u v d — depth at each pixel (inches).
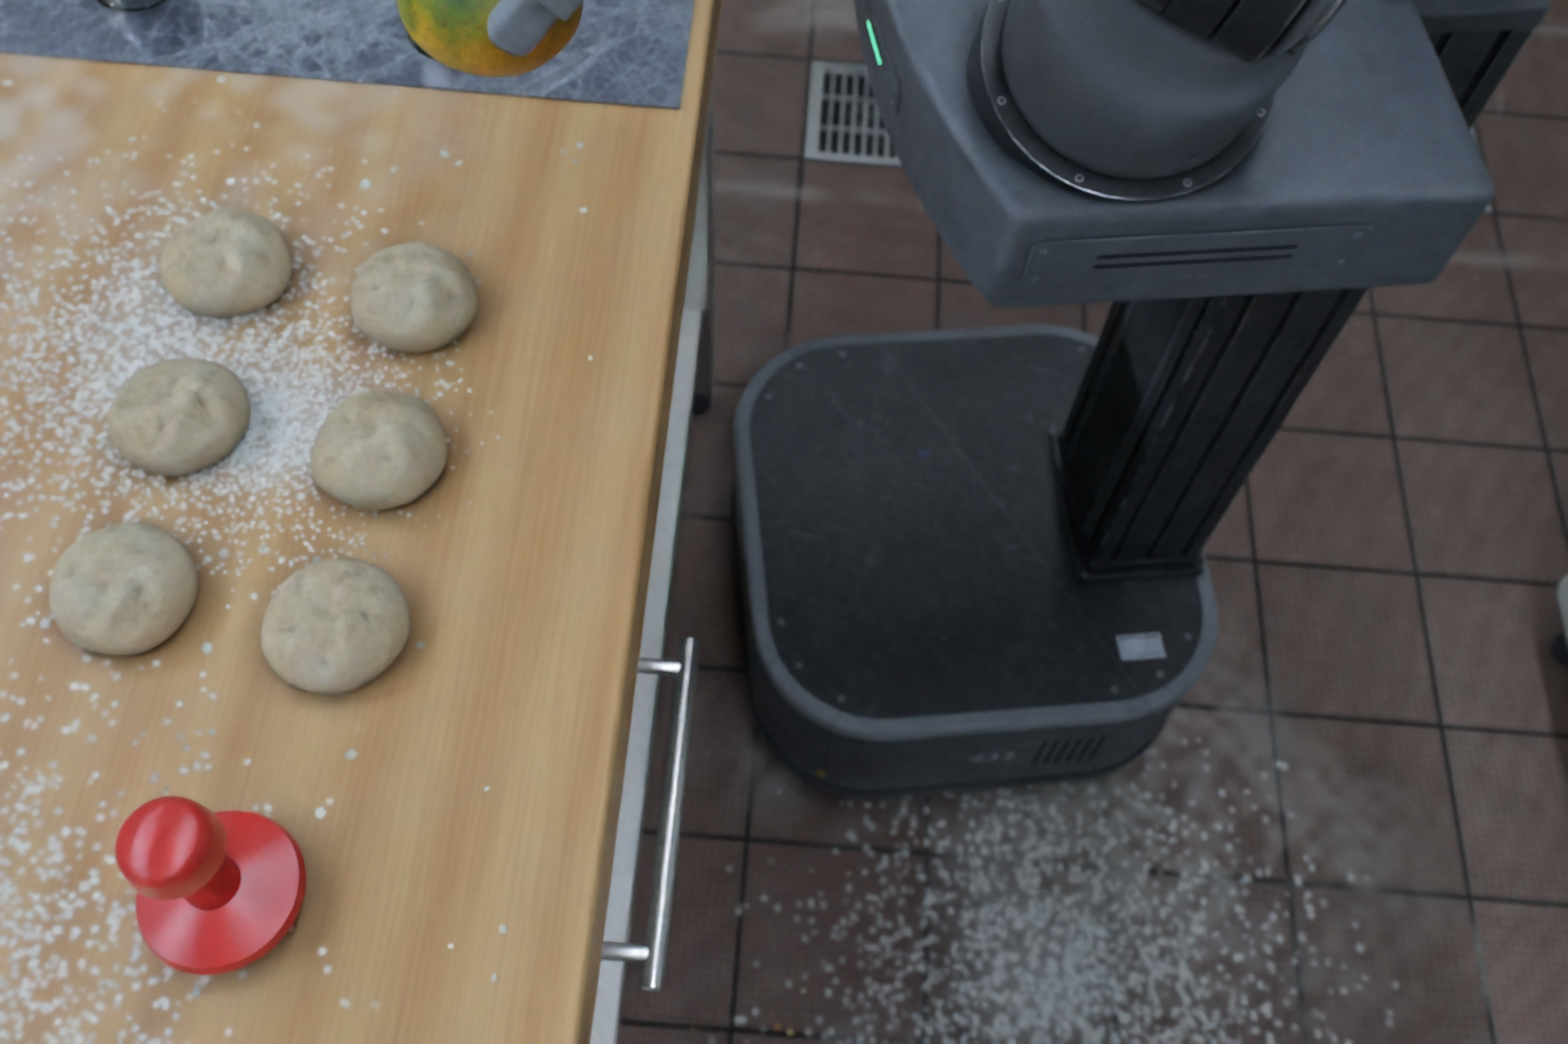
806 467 59.49
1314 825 63.27
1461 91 35.39
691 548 68.58
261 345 30.47
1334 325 43.84
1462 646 67.82
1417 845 63.04
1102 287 31.07
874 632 55.99
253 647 27.16
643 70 34.72
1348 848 62.84
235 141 33.16
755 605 56.40
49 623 27.21
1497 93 85.54
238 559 28.03
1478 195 29.70
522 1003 24.26
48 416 29.37
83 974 24.20
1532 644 68.02
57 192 32.21
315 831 25.52
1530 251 79.74
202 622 27.36
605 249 32.11
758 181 79.86
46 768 25.87
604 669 27.24
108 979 24.17
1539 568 70.03
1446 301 77.79
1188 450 49.73
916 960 59.72
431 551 28.29
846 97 83.36
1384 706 66.16
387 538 28.39
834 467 59.54
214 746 26.19
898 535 58.12
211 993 24.13
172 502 28.55
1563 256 79.66
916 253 77.87
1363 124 30.38
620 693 27.06
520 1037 24.00
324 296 31.15
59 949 24.37
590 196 32.83
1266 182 29.48
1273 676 66.65
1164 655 56.03
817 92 83.30
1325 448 72.88
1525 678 67.15
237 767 26.02
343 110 33.76
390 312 29.74
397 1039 23.90
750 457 59.64
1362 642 67.69
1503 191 81.82
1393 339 76.39
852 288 76.52
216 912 23.71
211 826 21.96
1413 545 70.40
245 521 28.44
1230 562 69.47
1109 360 52.94
